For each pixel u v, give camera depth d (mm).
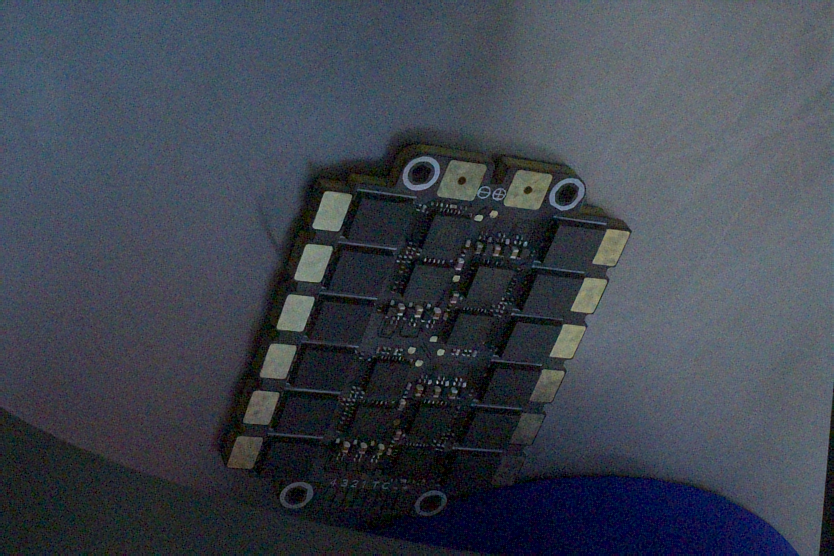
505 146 145
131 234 140
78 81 131
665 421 169
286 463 155
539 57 141
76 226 139
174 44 132
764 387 170
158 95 134
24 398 147
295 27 133
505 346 154
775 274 162
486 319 152
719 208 155
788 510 182
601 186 150
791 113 151
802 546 187
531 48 140
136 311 145
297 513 164
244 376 152
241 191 141
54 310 143
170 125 136
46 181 136
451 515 165
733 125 150
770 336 166
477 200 145
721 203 155
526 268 150
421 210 144
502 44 139
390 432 158
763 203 156
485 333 152
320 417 153
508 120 144
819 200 158
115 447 153
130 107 134
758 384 170
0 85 130
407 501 163
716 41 144
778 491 180
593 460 170
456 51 138
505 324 153
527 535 161
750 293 162
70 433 151
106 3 128
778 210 157
